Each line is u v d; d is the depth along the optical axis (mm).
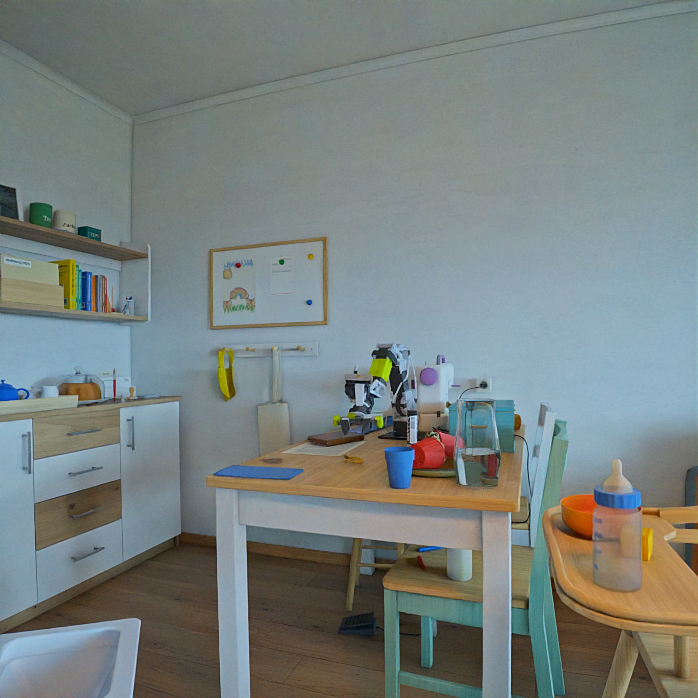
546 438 1772
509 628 1093
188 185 2962
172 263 2992
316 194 2675
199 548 2829
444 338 2431
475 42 2381
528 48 2311
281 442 2622
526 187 2309
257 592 2278
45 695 1150
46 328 2538
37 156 2493
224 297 2845
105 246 2637
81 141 2754
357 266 2589
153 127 3064
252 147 2816
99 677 1198
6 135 2332
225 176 2874
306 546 2663
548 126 2278
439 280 2443
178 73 2627
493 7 2144
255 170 2806
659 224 2117
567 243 2245
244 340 2812
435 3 2122
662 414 2103
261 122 2799
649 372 2123
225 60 2523
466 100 2409
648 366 2125
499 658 1098
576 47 2238
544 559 1198
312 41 2384
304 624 1990
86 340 2777
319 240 2646
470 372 2386
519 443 1787
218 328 2852
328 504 1266
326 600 2195
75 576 2180
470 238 2395
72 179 2698
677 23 2093
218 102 2895
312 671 1675
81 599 2192
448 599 1293
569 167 2245
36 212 2343
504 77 2348
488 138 2371
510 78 2339
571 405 2230
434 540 1173
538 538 1205
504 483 1222
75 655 1204
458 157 2419
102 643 1240
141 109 2999
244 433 2803
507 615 1094
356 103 2605
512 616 1229
